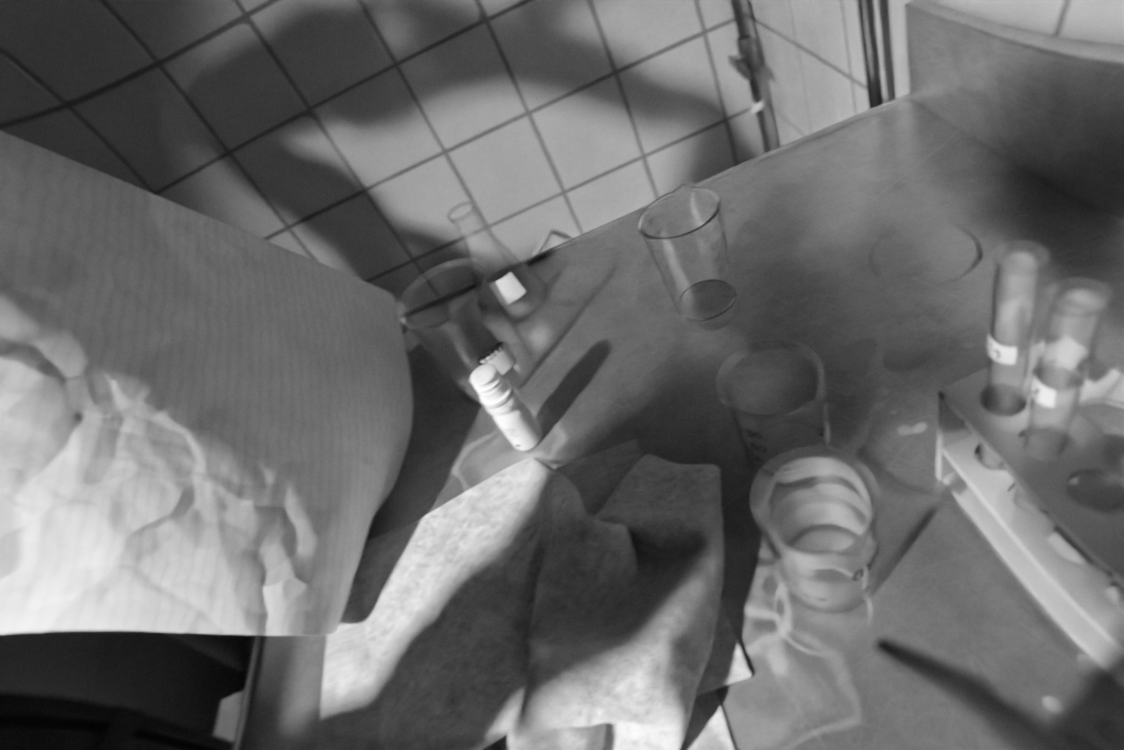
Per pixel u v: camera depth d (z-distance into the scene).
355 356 0.469
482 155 1.041
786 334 0.441
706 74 1.014
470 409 0.512
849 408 0.382
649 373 0.464
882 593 0.304
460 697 0.333
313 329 0.450
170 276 0.377
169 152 0.950
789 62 0.878
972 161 0.491
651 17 0.944
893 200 0.494
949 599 0.290
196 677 1.347
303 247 1.095
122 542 0.330
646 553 0.356
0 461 0.304
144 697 1.227
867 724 0.268
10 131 0.905
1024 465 0.247
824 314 0.440
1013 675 0.260
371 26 0.890
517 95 0.988
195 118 0.926
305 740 0.363
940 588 0.294
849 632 0.297
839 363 0.407
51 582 0.321
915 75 0.554
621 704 0.277
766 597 0.324
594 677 0.280
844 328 0.425
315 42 0.889
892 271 0.444
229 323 0.396
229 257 0.426
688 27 0.962
